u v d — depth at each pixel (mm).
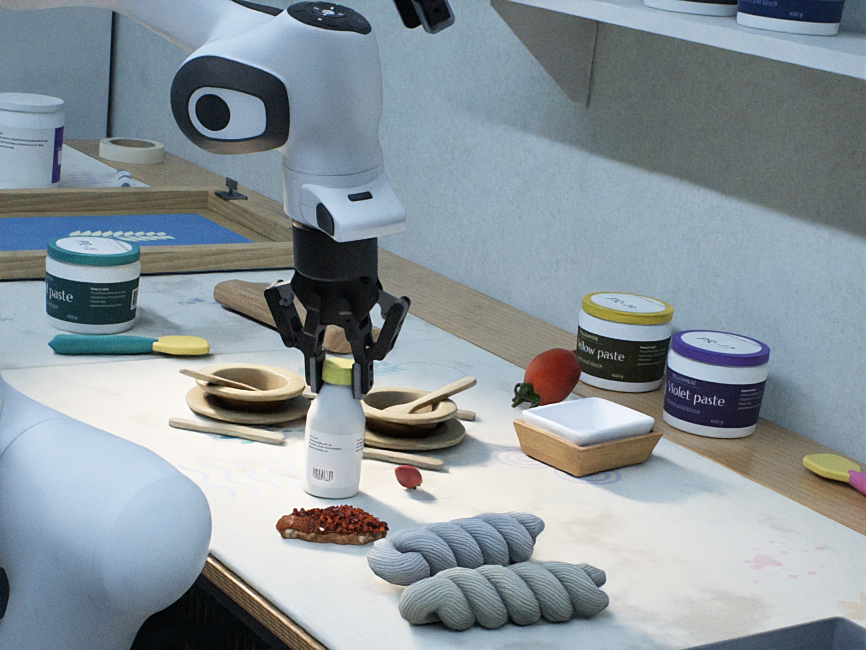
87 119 3544
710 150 2178
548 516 1745
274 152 3058
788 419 2104
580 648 1465
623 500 1809
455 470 1845
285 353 2187
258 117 1566
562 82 2341
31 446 1202
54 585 1177
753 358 2013
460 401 2072
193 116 1583
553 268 2449
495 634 1474
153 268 2474
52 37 3459
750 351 2030
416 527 1683
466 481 1817
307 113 1565
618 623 1520
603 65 2331
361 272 1641
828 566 1693
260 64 1564
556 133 2421
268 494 1727
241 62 1567
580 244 2397
